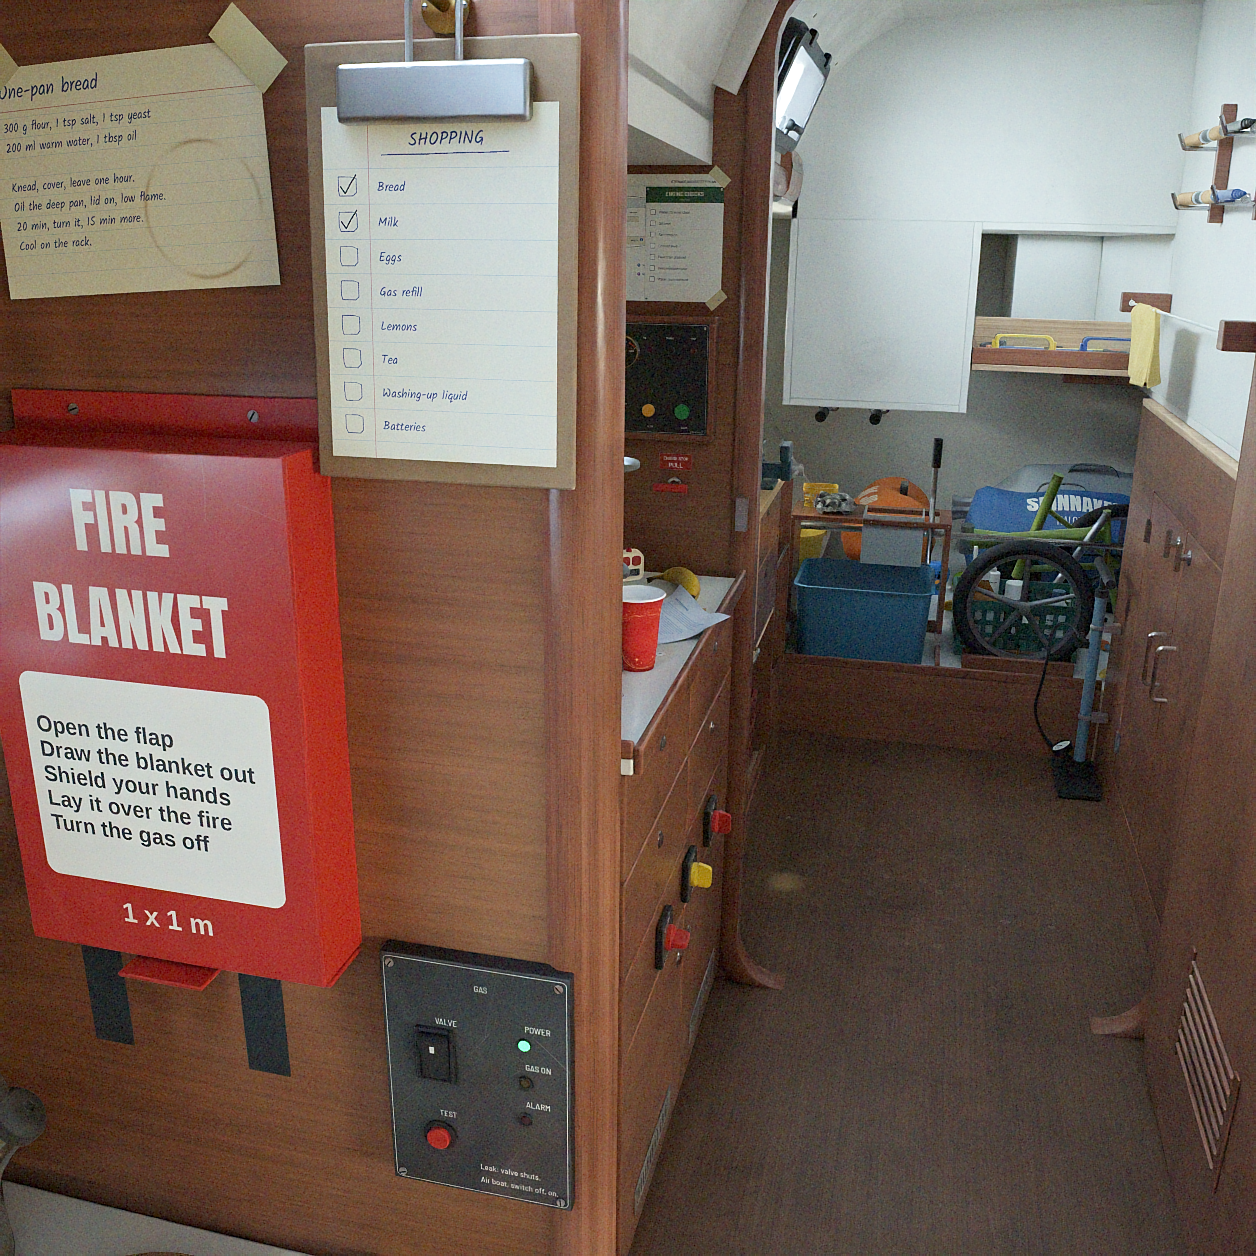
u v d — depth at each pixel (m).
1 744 0.675
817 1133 2.055
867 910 2.749
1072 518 4.262
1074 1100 2.133
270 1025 0.633
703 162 1.977
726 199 2.035
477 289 0.513
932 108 3.081
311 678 0.572
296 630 0.554
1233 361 2.359
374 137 0.506
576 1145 0.654
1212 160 2.661
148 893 0.622
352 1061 0.681
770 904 2.772
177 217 0.552
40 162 0.561
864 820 3.176
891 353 3.289
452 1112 0.659
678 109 1.716
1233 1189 1.593
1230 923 1.743
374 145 0.507
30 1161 0.777
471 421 0.528
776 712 3.564
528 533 0.559
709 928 2.264
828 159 3.179
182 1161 0.740
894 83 3.085
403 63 0.488
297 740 0.570
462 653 0.586
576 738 0.579
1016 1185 1.937
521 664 0.580
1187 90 2.927
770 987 2.459
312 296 0.550
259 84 0.524
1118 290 3.912
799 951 2.589
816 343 3.329
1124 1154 2.002
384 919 0.645
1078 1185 1.935
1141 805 2.796
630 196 2.071
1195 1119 1.818
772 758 3.550
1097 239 4.359
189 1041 0.708
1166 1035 2.056
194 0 0.522
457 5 0.480
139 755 0.596
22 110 0.556
